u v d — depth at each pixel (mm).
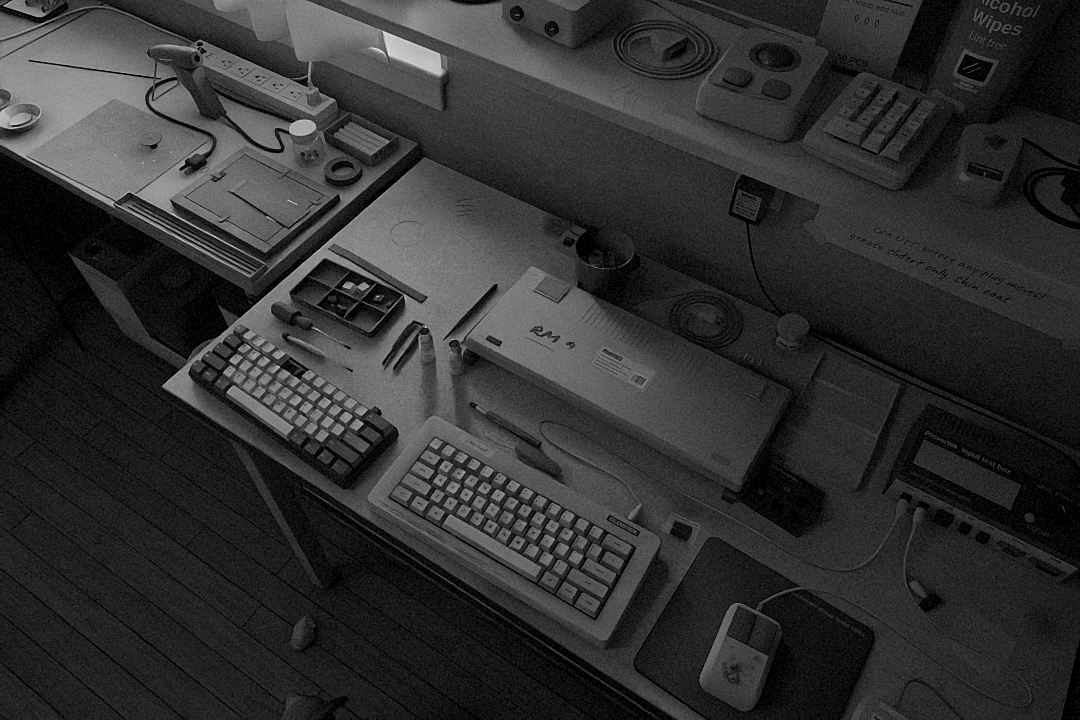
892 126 740
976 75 756
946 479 962
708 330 1167
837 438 1055
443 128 1373
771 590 928
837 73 851
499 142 1319
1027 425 1120
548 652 993
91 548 1732
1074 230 711
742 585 931
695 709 848
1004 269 694
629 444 1049
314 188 1316
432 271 1229
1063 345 998
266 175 1334
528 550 922
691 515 989
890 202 730
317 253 1248
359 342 1143
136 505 1794
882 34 801
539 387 1101
